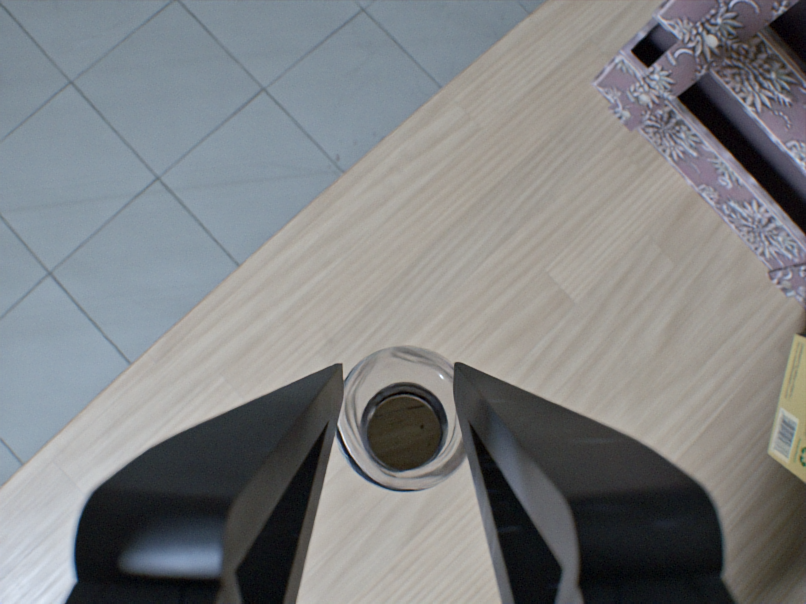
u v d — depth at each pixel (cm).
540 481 8.0
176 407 46.3
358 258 49.1
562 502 7.2
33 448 123.7
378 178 50.0
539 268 50.7
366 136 139.1
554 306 50.6
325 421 12.5
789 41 42.2
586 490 7.3
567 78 52.9
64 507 44.5
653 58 53.3
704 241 52.8
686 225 52.8
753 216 49.6
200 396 46.6
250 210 134.3
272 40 139.0
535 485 8.3
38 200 129.1
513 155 51.5
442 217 50.2
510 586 9.9
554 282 50.8
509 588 9.9
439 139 50.9
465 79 51.8
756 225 50.2
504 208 50.9
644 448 8.5
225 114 135.8
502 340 49.7
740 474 51.0
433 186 50.4
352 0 142.3
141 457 8.2
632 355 50.9
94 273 128.9
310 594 45.9
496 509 11.1
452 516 47.8
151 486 7.3
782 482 51.4
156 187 132.4
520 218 51.0
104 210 130.5
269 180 135.5
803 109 37.8
